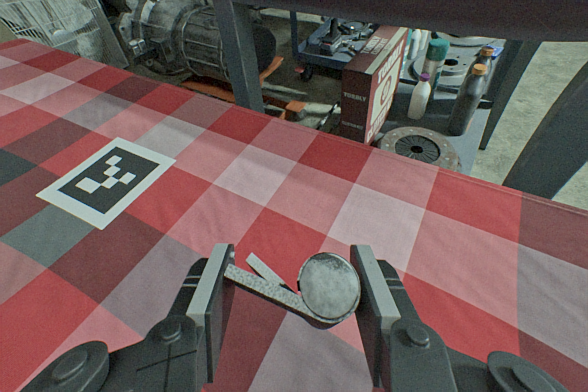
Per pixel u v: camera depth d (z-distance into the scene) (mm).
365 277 105
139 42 1041
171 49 1064
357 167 322
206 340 93
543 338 214
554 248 252
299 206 293
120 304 245
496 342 212
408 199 290
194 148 363
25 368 228
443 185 298
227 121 394
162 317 235
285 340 217
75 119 422
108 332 232
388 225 272
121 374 81
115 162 357
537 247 252
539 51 1799
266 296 107
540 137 355
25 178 350
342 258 105
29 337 239
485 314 222
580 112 326
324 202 294
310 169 325
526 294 230
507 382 75
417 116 1167
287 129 374
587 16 286
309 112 1596
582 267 243
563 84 1577
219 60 981
